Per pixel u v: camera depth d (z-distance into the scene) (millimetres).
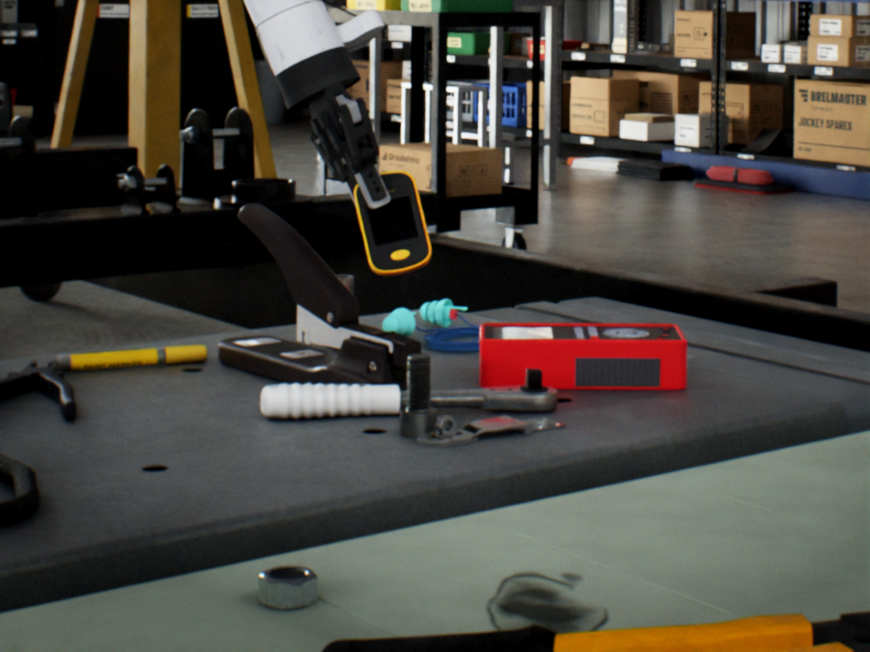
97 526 1257
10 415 1581
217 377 1742
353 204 2641
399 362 1620
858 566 1207
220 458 1442
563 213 7546
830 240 6847
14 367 1781
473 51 10562
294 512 1307
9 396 1644
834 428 1651
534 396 1597
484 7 6129
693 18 9128
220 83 11477
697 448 1547
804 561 1216
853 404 1693
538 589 1155
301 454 1456
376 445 1487
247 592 1145
